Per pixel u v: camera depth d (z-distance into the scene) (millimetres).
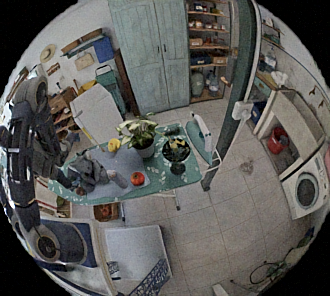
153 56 1354
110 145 711
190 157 703
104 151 778
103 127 1411
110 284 233
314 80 525
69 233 250
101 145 813
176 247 1160
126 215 1398
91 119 1238
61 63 1286
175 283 898
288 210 1092
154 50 1287
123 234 1122
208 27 1166
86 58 1362
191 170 664
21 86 122
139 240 1084
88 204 614
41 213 769
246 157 1610
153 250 1021
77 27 890
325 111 513
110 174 524
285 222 1018
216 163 948
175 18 948
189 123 753
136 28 989
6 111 966
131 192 635
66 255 183
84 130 1264
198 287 825
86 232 308
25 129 154
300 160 918
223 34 1507
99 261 275
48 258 113
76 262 229
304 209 745
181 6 790
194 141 728
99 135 1438
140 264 938
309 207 649
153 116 2169
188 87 1849
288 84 933
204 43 1517
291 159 1421
